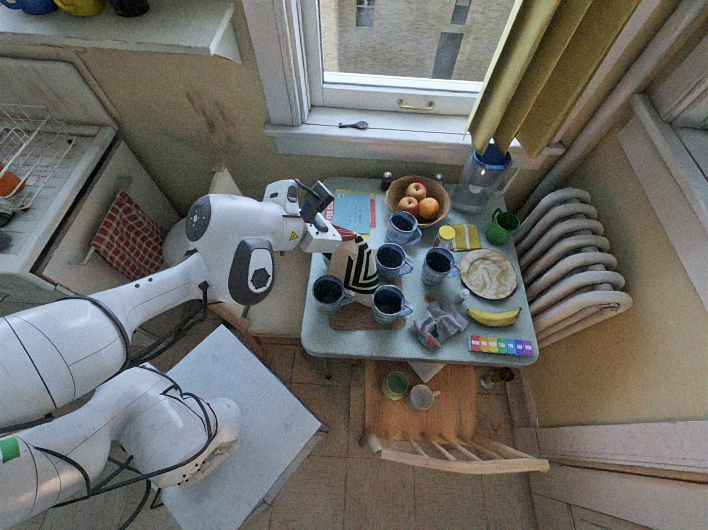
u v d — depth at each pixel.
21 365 0.291
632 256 0.945
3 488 0.369
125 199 1.100
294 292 1.298
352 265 0.870
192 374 0.949
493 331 0.968
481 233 1.146
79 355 0.323
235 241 0.475
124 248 1.112
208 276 0.497
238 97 1.022
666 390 0.822
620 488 0.946
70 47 0.858
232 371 0.958
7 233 0.887
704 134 0.835
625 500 0.927
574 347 1.164
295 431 0.888
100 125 1.096
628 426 0.903
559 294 0.981
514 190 1.335
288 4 0.796
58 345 0.312
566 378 1.197
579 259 0.928
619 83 0.887
